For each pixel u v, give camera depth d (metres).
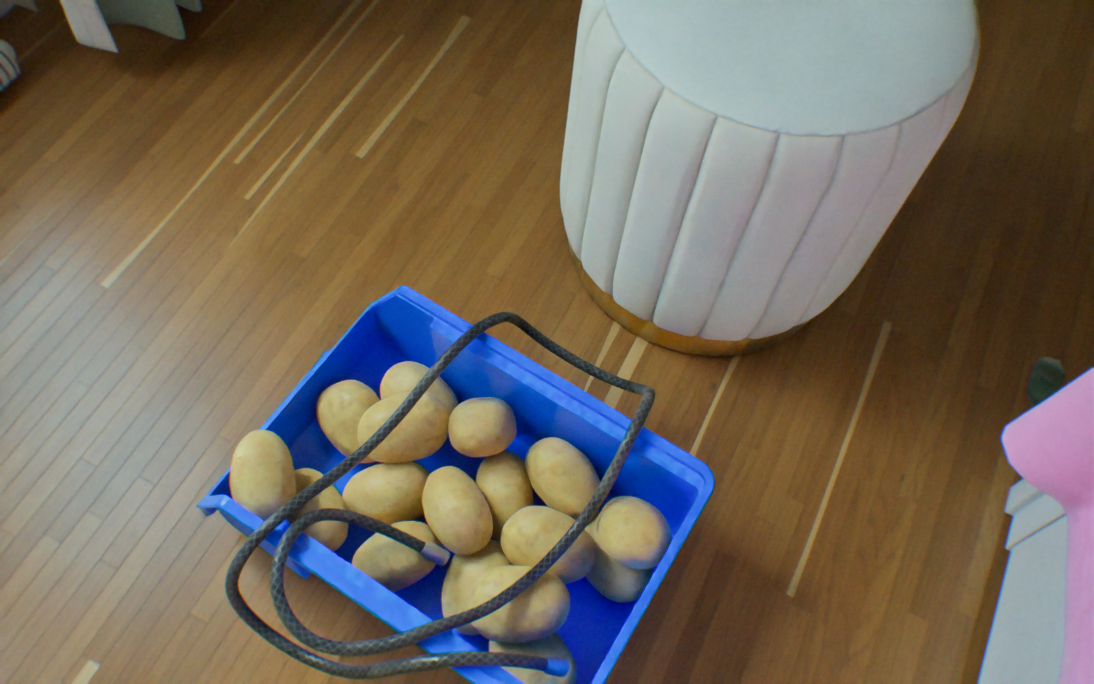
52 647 0.997
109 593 1.027
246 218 1.278
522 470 1.039
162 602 1.025
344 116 1.374
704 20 0.874
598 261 1.119
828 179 0.871
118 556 1.047
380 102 1.391
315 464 1.091
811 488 1.127
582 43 0.957
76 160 1.312
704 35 0.866
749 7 0.884
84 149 1.322
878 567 1.083
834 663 1.028
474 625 0.929
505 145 1.362
